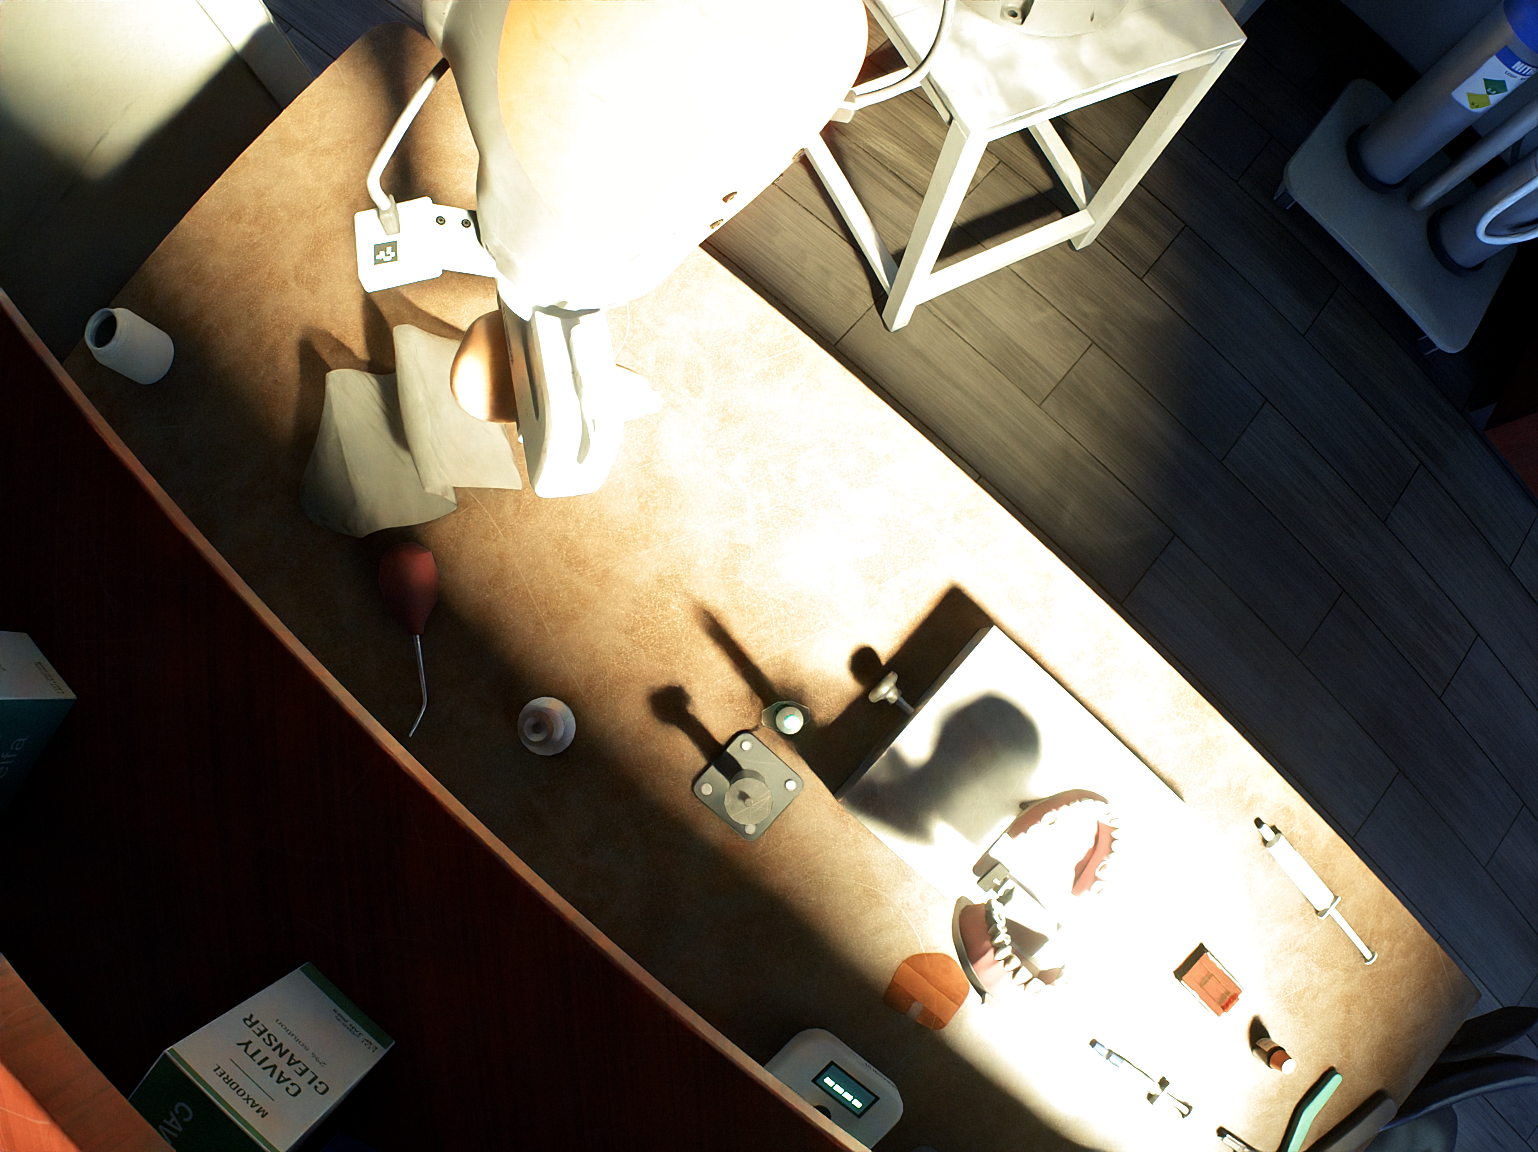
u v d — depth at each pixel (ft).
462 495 2.598
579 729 2.549
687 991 2.494
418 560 2.455
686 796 2.535
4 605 1.261
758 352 2.624
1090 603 2.568
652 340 2.628
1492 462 5.517
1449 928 5.277
